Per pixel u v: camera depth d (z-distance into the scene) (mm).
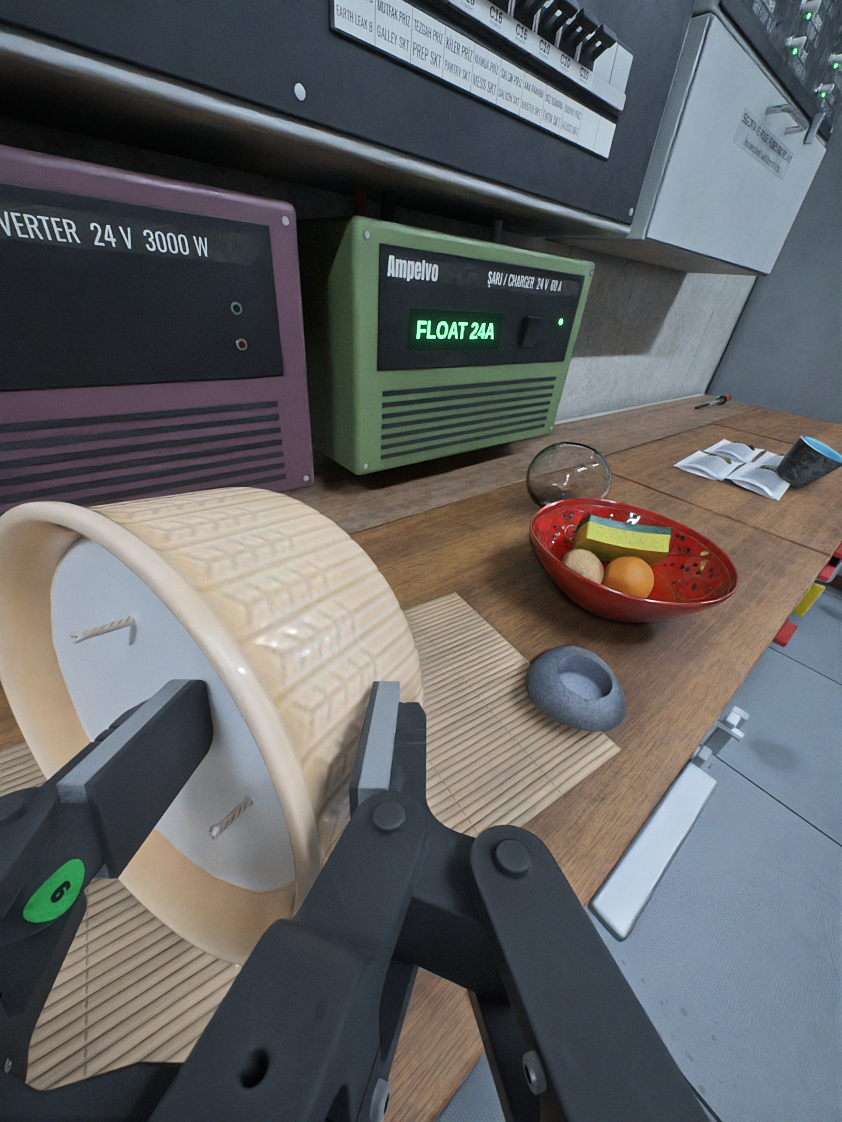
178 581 82
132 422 375
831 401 1424
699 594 408
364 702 106
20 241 284
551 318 658
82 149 386
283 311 410
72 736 154
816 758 1024
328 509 579
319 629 101
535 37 398
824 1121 559
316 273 491
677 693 355
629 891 238
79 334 325
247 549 103
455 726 307
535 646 388
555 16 400
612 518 502
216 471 443
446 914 57
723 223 786
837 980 680
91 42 245
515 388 687
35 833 63
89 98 285
